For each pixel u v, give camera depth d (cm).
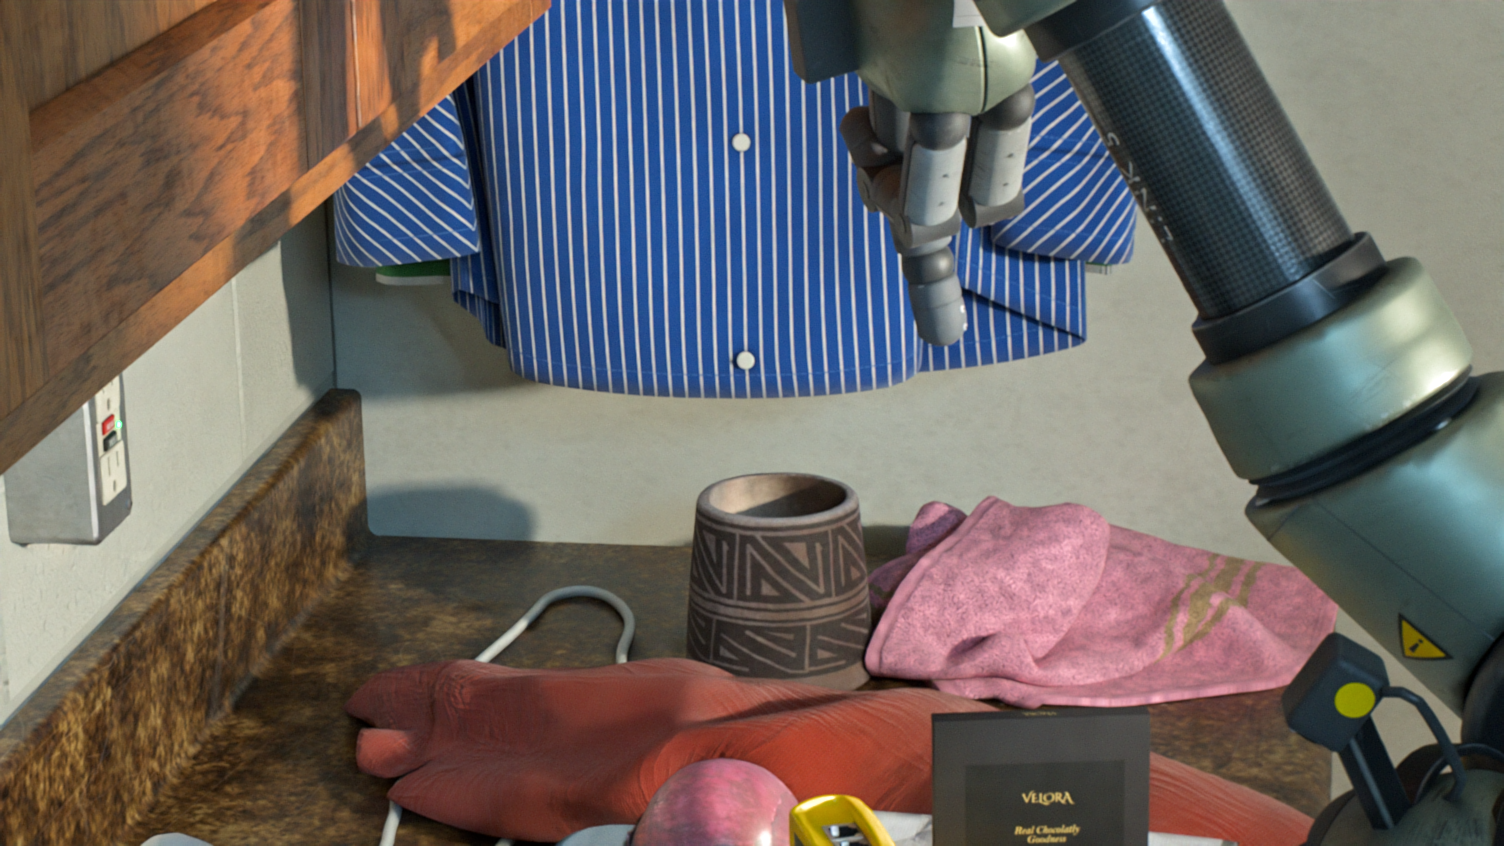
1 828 169.1
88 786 180.9
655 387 202.3
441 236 202.7
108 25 94.1
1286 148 101.9
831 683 199.1
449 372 229.3
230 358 209.3
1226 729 192.0
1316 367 100.4
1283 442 101.4
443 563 225.7
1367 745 94.6
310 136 109.5
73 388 95.5
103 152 91.4
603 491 228.8
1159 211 102.9
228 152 101.6
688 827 141.0
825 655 198.5
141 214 94.4
